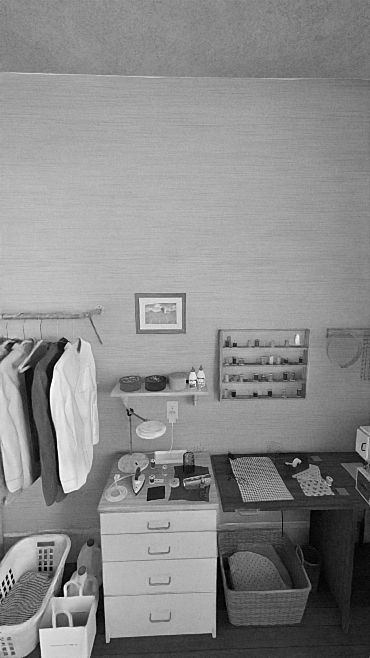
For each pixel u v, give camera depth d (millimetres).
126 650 1449
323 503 1395
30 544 1798
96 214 1580
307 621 1568
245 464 1693
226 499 1422
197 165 1557
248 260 1645
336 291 1690
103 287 1643
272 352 1736
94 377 1611
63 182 1549
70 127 1509
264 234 1625
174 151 1543
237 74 1475
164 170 1556
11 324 1659
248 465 1683
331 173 1586
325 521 1679
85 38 1264
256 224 1615
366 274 1680
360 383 1785
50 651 1384
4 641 1377
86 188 1558
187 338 1705
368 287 1692
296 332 1721
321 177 1588
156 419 1779
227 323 1699
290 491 1474
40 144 1517
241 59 1380
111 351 1703
